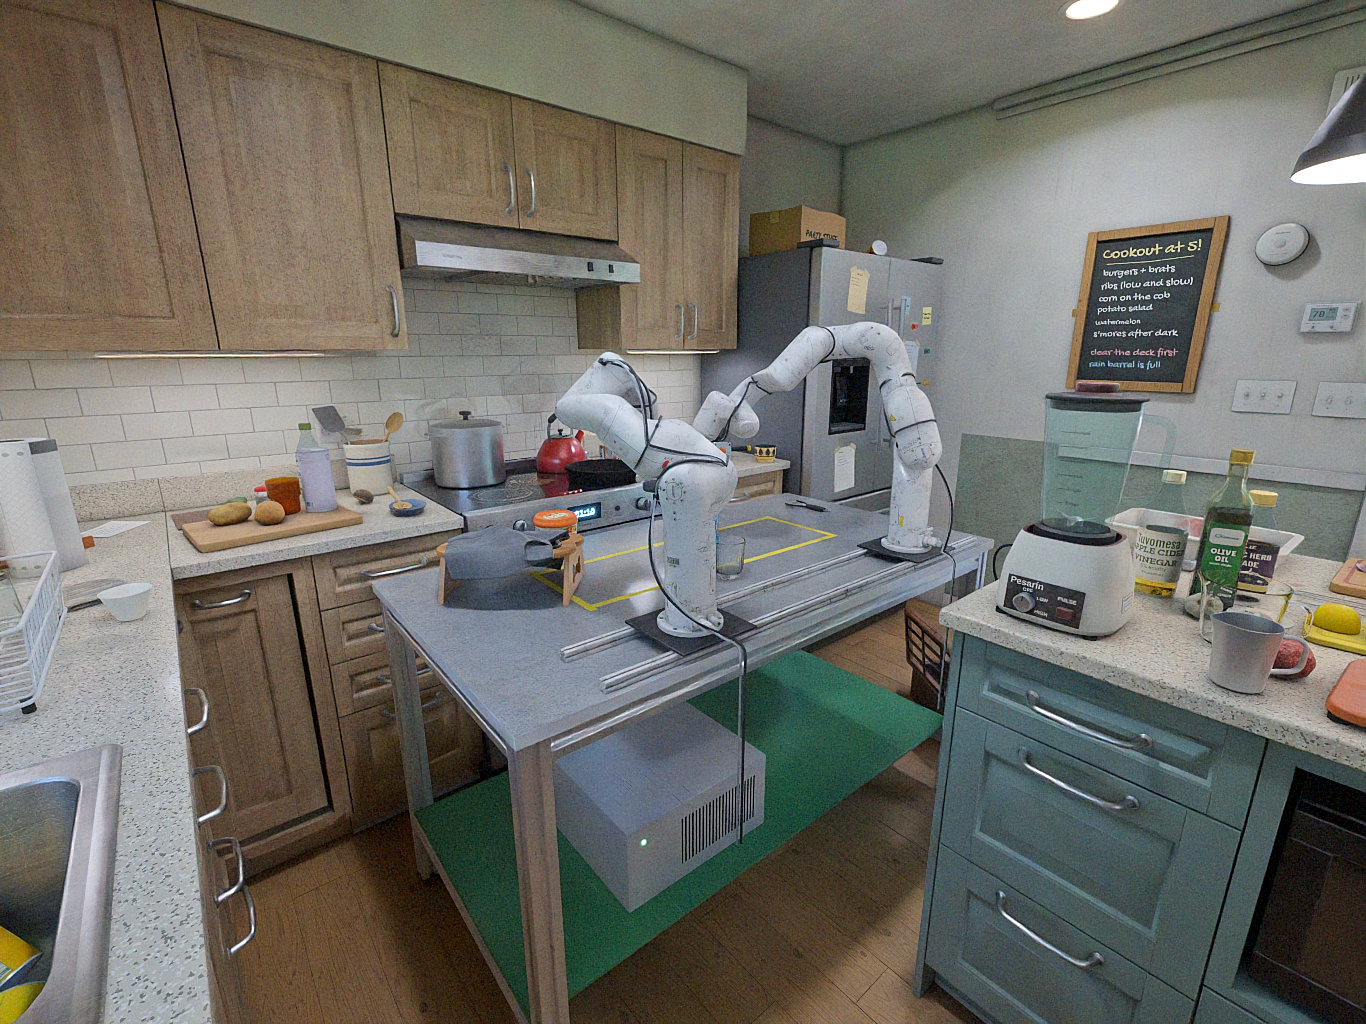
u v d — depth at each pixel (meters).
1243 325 2.279
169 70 1.428
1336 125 0.923
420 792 1.590
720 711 2.010
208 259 1.536
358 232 1.734
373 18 1.644
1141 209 2.451
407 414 2.208
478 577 1.277
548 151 2.028
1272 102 2.129
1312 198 2.095
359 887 1.636
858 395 2.746
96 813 0.631
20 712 0.812
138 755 0.726
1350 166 1.028
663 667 1.051
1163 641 1.003
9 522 1.259
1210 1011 0.925
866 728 1.918
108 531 1.619
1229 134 2.224
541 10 1.913
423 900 1.597
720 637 1.087
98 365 1.677
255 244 1.591
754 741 1.856
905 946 1.472
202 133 1.484
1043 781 1.068
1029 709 1.064
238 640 1.500
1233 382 2.327
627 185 2.234
